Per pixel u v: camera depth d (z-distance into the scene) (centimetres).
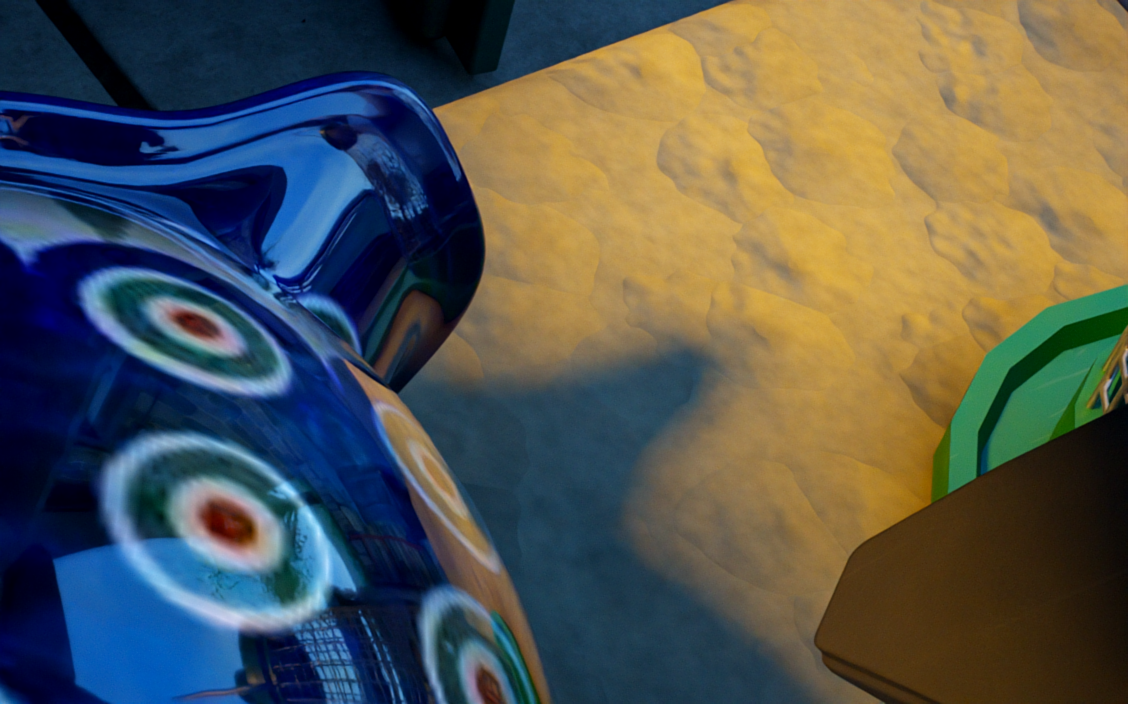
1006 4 42.5
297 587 17.7
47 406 17.9
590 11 159.7
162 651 16.7
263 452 18.6
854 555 17.5
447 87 152.1
